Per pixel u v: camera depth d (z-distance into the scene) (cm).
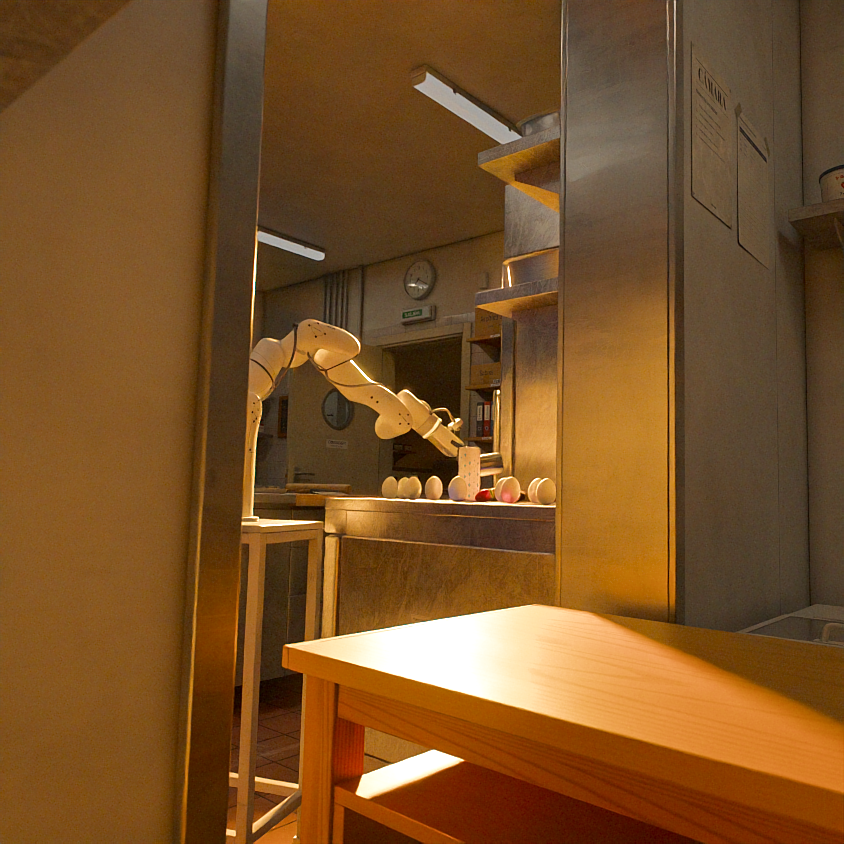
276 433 657.0
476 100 340.4
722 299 144.1
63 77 49.1
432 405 863.2
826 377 185.9
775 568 163.6
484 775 84.2
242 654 289.2
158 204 54.0
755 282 160.3
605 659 81.7
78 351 49.2
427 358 859.5
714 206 142.0
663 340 123.6
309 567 180.7
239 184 57.7
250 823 151.9
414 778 82.7
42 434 47.3
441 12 280.5
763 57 170.9
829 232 176.3
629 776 57.8
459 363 904.9
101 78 51.1
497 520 151.7
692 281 132.6
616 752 56.0
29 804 45.9
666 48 127.8
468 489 181.1
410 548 166.6
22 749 45.7
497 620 105.2
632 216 129.3
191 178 56.2
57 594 47.6
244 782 151.6
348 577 179.0
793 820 49.7
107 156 51.2
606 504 127.9
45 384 47.5
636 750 55.0
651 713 61.6
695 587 128.5
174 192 55.0
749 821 51.6
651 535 122.1
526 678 72.2
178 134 55.5
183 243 55.4
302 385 519.6
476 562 154.1
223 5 57.8
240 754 152.5
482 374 480.1
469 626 99.8
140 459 52.2
